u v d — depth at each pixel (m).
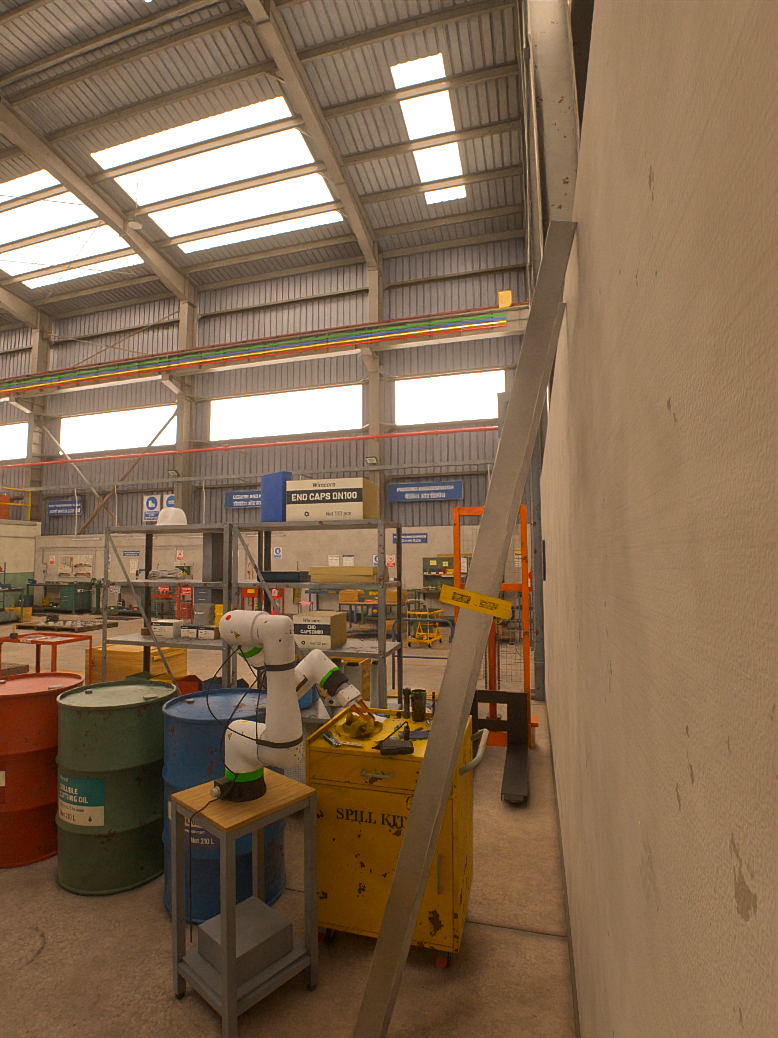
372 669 3.255
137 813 2.431
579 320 1.215
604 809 0.977
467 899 2.093
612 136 0.685
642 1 0.479
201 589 14.013
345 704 2.047
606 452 0.877
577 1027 1.532
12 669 6.953
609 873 0.908
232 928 1.581
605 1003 0.937
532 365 1.174
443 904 1.856
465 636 1.175
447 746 1.169
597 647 1.063
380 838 1.937
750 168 0.282
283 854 2.436
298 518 3.251
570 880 1.914
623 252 0.659
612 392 0.794
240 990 1.628
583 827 1.400
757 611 0.300
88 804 2.357
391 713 2.452
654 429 0.539
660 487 0.522
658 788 0.548
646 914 0.600
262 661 1.906
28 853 2.560
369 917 1.927
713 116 0.329
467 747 2.175
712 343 0.360
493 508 1.177
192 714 2.348
